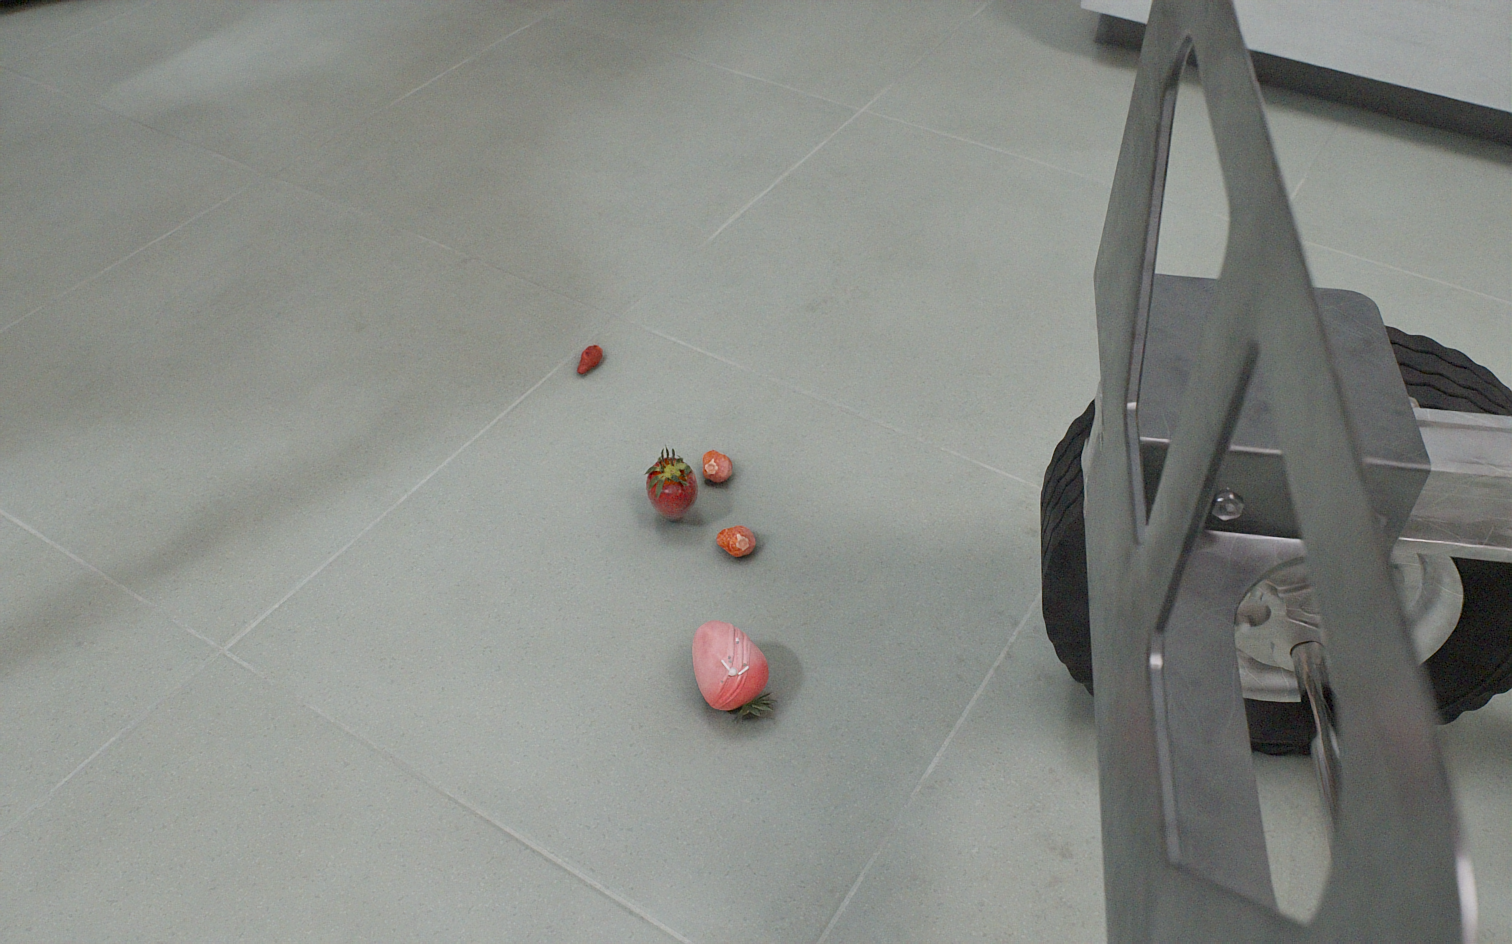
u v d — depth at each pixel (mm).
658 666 793
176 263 1109
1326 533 251
